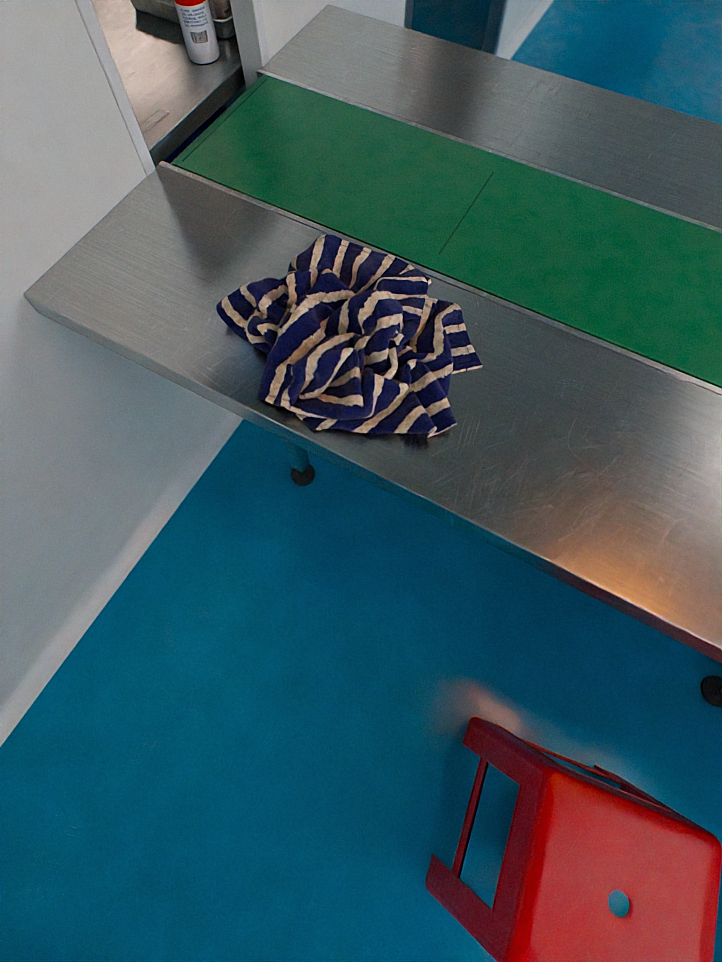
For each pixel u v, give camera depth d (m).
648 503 0.665
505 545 0.663
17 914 1.112
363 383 0.683
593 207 0.879
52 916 1.110
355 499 1.493
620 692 1.283
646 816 0.790
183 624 1.354
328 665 1.312
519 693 1.283
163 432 1.324
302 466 1.422
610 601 0.641
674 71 2.307
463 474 0.683
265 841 1.163
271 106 0.993
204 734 1.250
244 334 0.772
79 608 1.343
